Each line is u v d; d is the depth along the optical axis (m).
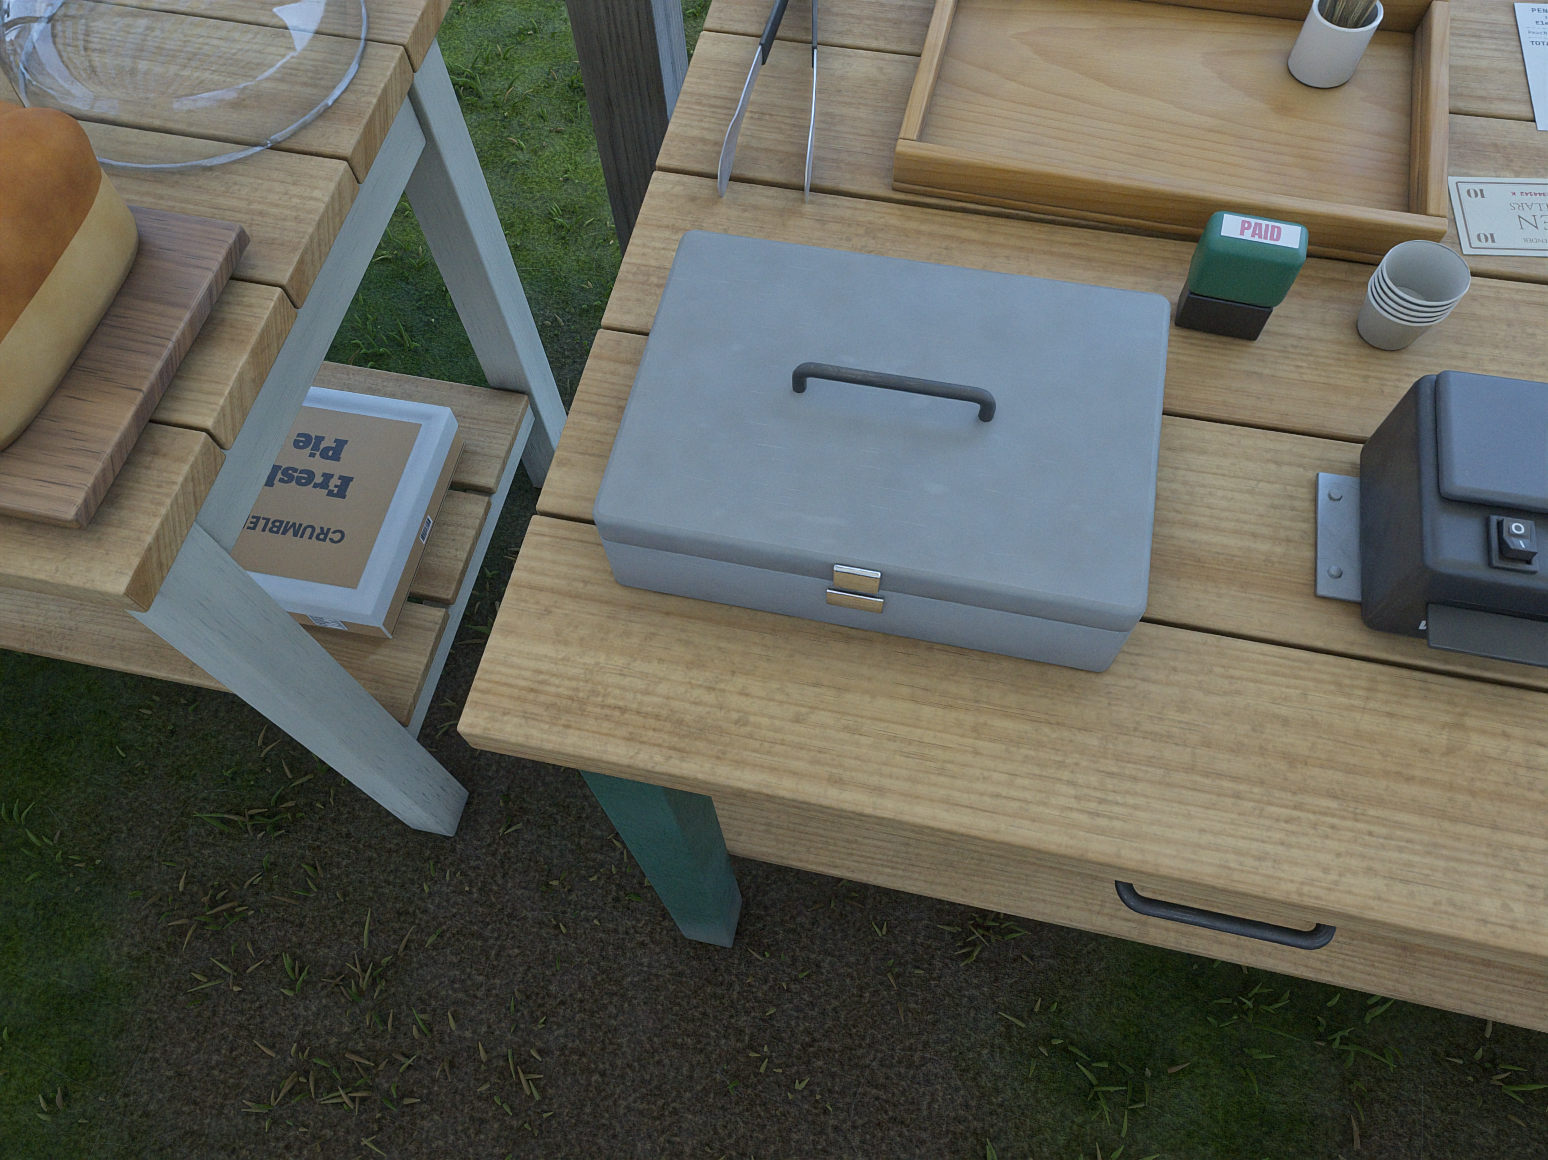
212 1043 1.355
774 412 0.600
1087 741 0.595
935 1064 1.317
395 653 1.287
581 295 1.844
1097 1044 1.321
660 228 0.766
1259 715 0.598
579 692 0.617
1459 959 1.127
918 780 0.589
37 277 0.717
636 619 0.635
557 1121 1.304
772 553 0.566
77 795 1.497
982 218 0.760
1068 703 0.605
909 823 0.581
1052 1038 1.325
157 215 0.824
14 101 0.923
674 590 0.632
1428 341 0.703
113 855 1.460
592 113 1.232
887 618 0.604
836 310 0.628
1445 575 0.547
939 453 0.585
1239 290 0.668
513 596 0.644
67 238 0.734
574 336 1.807
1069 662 0.605
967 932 1.380
